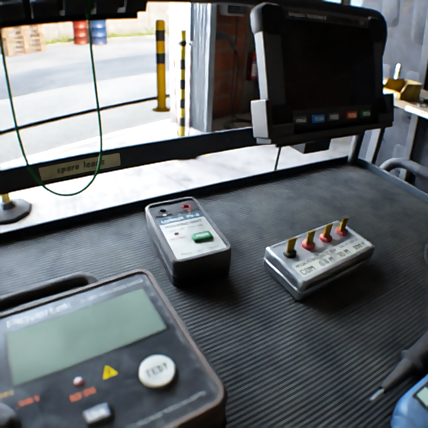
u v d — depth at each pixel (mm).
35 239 454
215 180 2432
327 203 566
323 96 459
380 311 364
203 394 217
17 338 243
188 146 498
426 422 227
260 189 598
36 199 2133
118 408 205
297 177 645
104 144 2956
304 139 449
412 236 492
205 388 221
